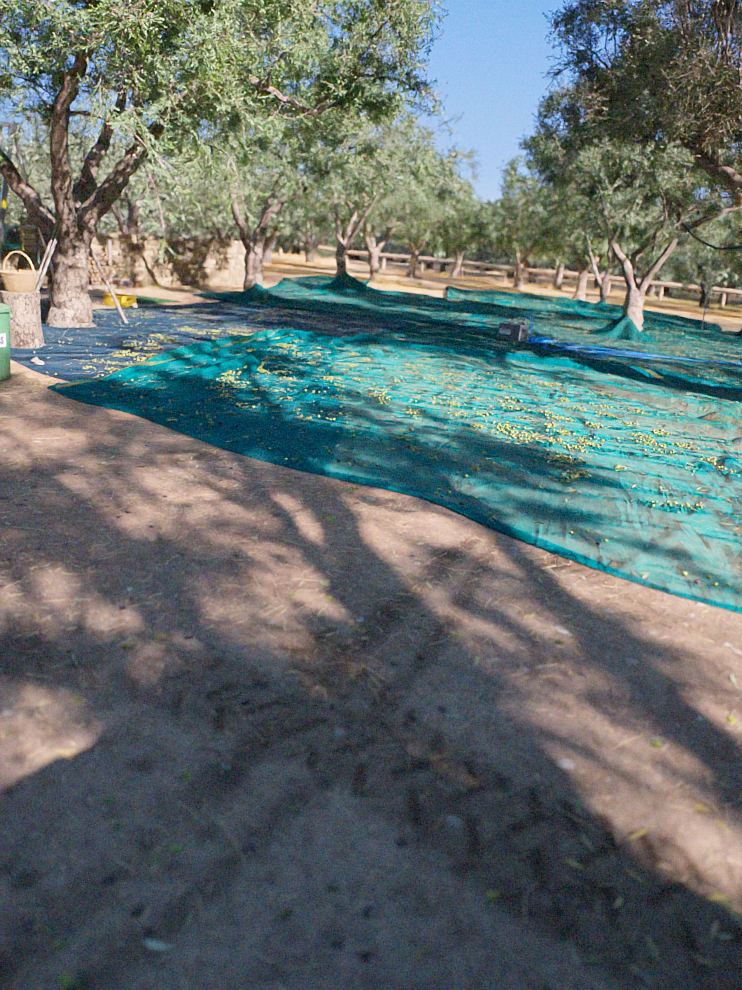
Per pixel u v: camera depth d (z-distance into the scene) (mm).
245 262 12710
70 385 4937
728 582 2712
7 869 1240
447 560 2696
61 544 2555
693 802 1557
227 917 1201
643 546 2999
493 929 1220
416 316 12414
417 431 4551
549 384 6692
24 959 1086
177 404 4722
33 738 1580
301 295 14909
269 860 1322
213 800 1457
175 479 3324
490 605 2391
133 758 1552
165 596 2263
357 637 2128
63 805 1403
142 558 2503
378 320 11190
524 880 1327
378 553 2719
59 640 1967
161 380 5426
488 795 1538
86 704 1715
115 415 4348
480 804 1511
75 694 1747
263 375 5949
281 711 1761
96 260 7985
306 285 18403
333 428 4451
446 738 1712
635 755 1701
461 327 11260
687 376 7550
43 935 1130
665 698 1943
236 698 1793
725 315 23770
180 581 2367
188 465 3536
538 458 4191
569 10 7297
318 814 1449
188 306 10938
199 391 5158
